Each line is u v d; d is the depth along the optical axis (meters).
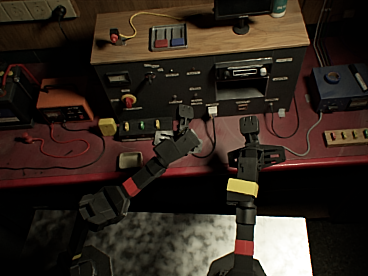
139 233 1.273
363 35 1.600
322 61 1.545
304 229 1.229
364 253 1.927
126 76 1.214
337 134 1.323
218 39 1.153
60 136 1.463
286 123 1.397
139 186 0.932
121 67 1.177
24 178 1.374
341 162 1.292
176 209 2.147
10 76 1.404
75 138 1.451
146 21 1.230
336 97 1.325
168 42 1.163
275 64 1.188
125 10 1.435
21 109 1.425
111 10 1.434
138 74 1.208
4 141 1.474
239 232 0.782
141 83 1.248
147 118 1.434
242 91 1.352
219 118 1.439
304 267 1.166
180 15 1.231
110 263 1.223
